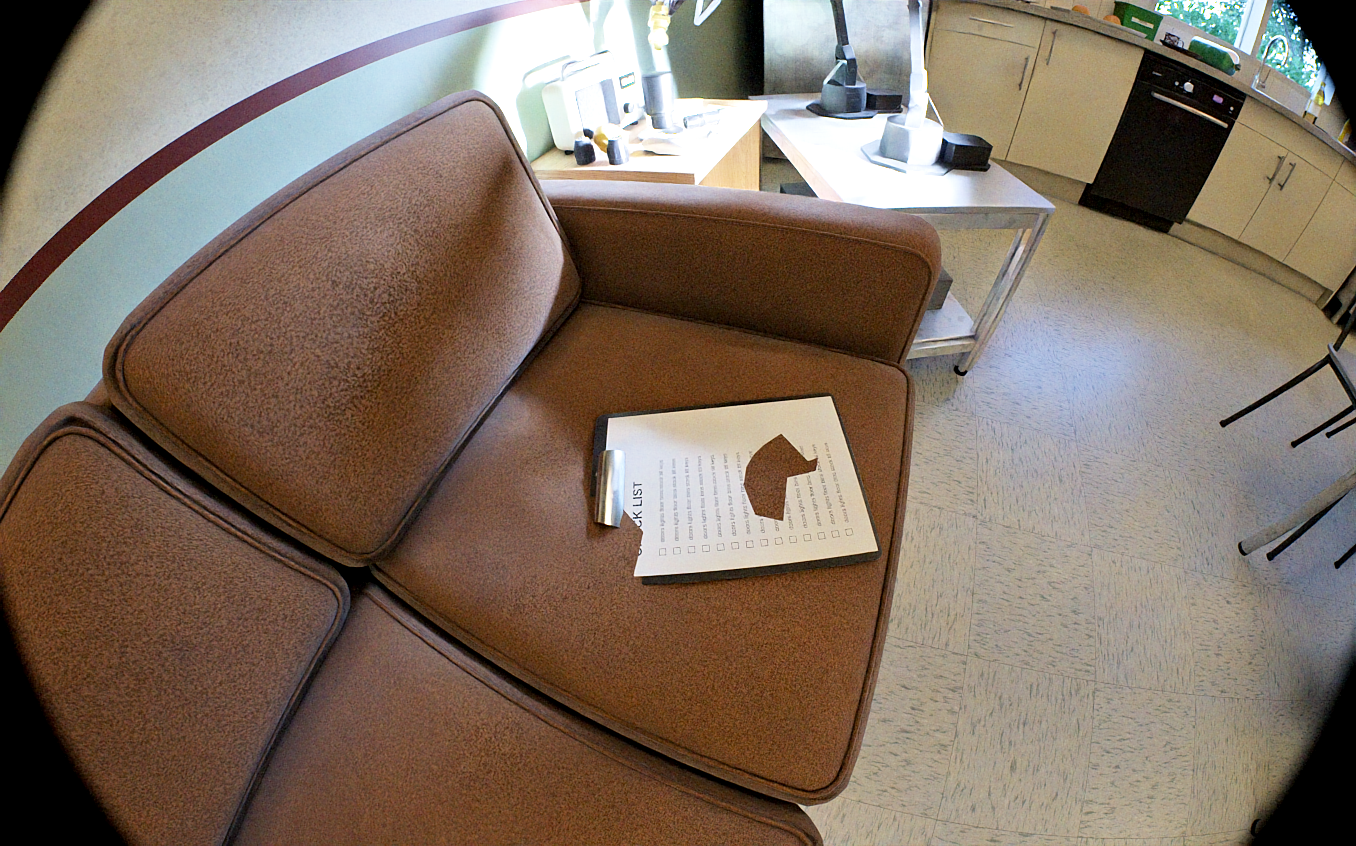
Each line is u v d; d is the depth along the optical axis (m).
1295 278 1.153
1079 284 1.295
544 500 0.475
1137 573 0.670
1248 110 0.858
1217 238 1.364
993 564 0.756
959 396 1.035
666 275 0.661
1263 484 0.692
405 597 0.439
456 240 0.451
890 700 0.634
